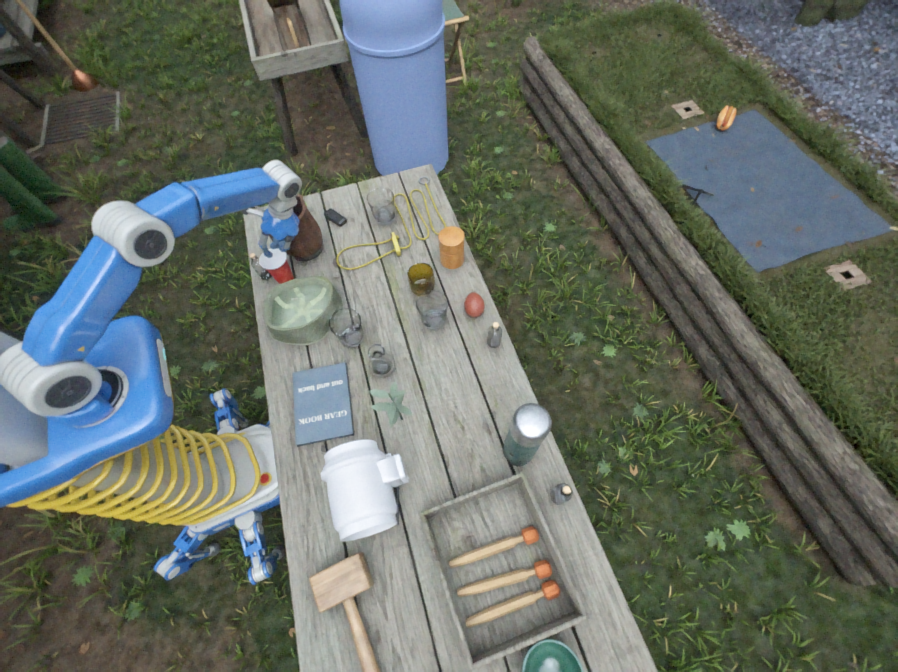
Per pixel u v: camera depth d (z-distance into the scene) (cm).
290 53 208.1
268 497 151.8
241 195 93.7
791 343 157.8
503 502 103.1
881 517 135.6
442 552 98.9
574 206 243.1
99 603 165.3
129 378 93.9
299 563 100.3
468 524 101.3
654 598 155.6
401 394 99.5
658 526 166.1
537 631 87.4
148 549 172.7
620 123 215.1
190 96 310.4
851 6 299.2
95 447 87.9
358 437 113.3
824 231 181.3
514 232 236.8
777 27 307.8
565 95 237.7
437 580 97.1
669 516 167.5
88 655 158.1
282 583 164.2
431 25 191.1
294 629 157.0
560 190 249.3
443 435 112.3
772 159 201.7
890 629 149.2
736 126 213.5
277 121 292.6
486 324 126.8
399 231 145.1
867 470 139.9
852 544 147.1
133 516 118.2
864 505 138.6
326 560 100.3
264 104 302.0
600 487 173.6
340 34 212.6
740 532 163.5
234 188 92.1
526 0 332.5
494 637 90.9
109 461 99.3
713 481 172.5
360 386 120.0
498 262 228.0
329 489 94.9
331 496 93.8
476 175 258.8
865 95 270.5
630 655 89.1
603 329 206.4
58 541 174.0
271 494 152.2
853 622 150.3
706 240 180.9
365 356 124.2
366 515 89.5
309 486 108.2
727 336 171.4
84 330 79.3
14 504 91.5
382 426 114.3
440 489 106.1
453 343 124.5
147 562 168.2
